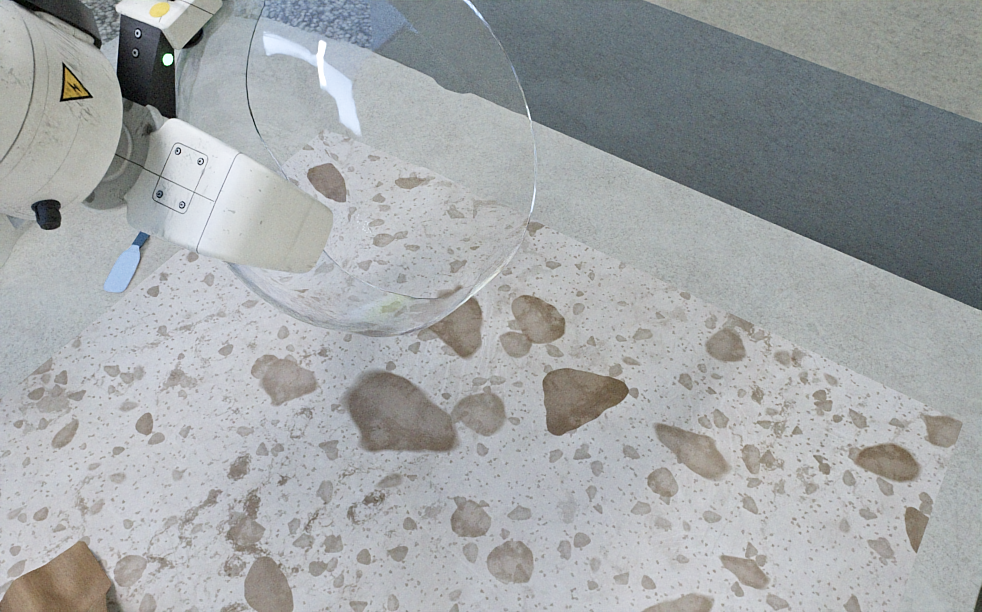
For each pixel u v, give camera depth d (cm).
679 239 101.7
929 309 95.5
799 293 96.8
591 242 101.2
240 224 39.2
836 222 189.7
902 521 79.8
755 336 92.8
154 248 99.7
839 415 86.8
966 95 155.2
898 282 97.9
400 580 75.6
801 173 186.4
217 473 81.8
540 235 101.7
